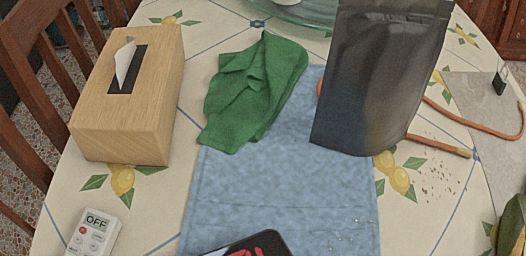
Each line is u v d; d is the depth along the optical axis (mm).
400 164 372
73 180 370
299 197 349
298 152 402
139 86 404
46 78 1734
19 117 1467
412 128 419
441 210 301
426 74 327
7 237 884
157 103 380
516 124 380
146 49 468
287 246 273
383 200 333
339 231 306
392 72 311
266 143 417
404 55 301
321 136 398
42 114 452
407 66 306
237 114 447
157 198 357
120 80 400
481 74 503
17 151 355
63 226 312
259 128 419
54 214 324
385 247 281
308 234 308
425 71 324
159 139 361
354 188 350
